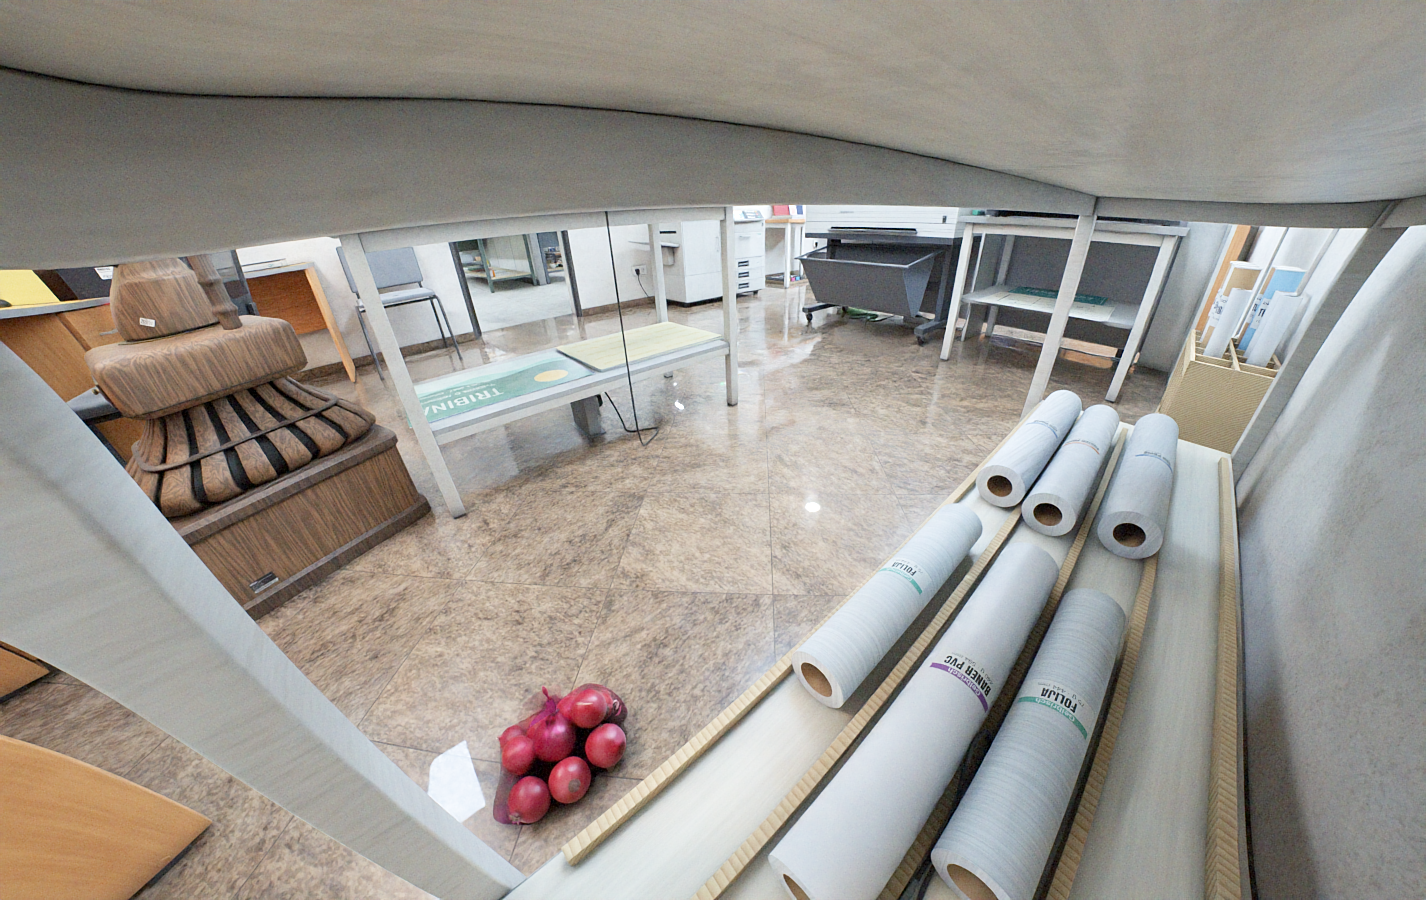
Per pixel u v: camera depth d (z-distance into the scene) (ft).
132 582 0.447
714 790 1.477
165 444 2.611
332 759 0.698
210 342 2.563
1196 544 2.383
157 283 2.472
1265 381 3.216
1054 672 1.532
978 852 1.065
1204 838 1.182
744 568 3.422
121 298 2.381
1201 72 0.433
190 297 2.661
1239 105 0.543
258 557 2.960
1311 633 1.719
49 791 1.368
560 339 10.231
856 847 1.092
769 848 1.309
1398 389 1.883
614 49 0.426
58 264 0.355
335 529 3.451
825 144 1.020
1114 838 1.219
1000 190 1.848
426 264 9.420
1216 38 0.349
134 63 0.309
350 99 0.459
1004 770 1.260
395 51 0.362
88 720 2.248
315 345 8.510
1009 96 0.609
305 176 0.459
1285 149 0.827
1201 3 0.294
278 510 3.043
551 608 3.119
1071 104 0.624
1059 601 2.120
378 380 8.223
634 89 0.576
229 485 2.755
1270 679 1.843
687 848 1.318
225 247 0.433
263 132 0.418
